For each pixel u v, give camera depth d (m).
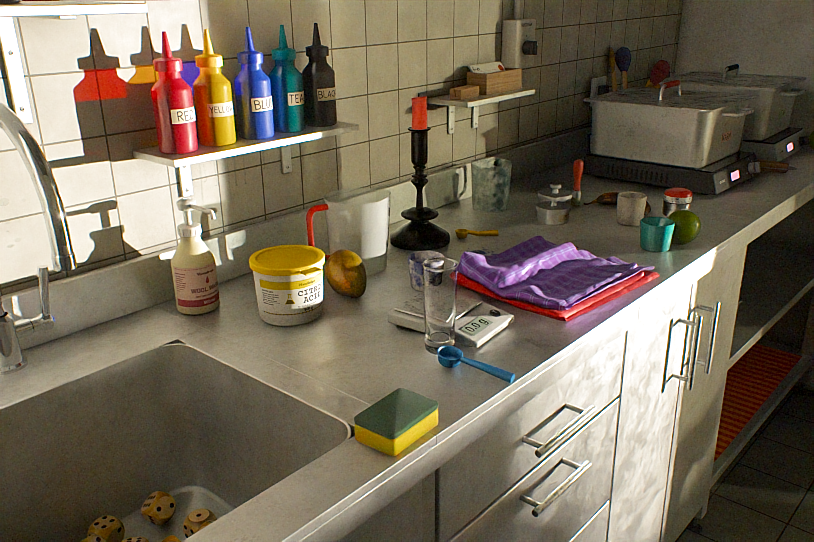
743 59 2.645
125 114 1.228
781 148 2.269
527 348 1.155
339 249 1.366
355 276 1.328
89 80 1.173
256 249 1.472
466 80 1.881
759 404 2.409
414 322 1.203
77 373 1.101
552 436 1.233
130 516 1.201
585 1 2.221
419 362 1.117
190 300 1.275
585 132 2.366
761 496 2.238
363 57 1.598
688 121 1.918
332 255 1.351
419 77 1.746
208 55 1.235
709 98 2.048
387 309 1.300
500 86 1.842
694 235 1.564
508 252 1.481
